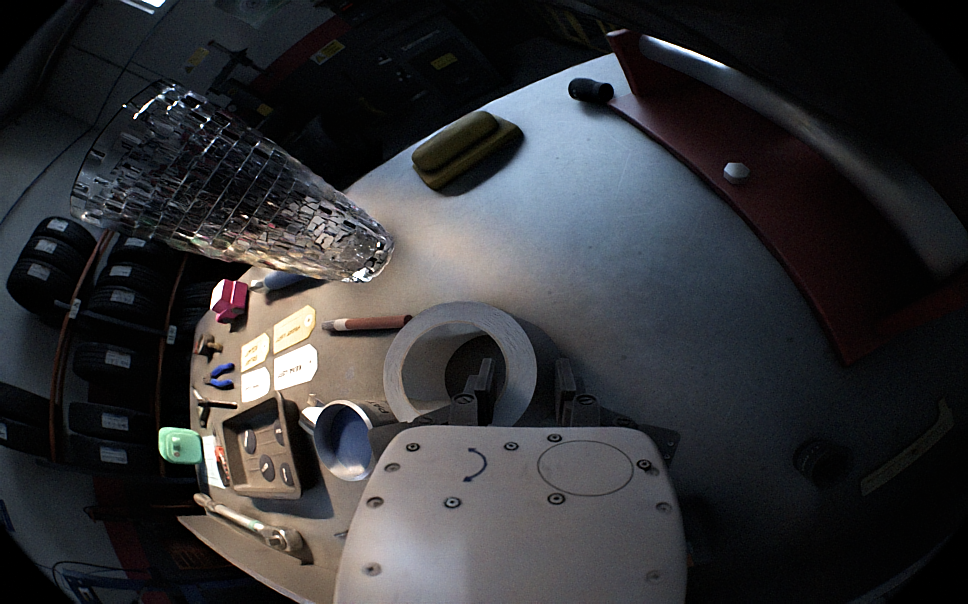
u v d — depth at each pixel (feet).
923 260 0.195
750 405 0.475
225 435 1.276
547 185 0.909
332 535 0.830
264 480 1.112
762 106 0.402
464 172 1.113
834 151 0.300
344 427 0.764
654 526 0.200
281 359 1.301
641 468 0.283
